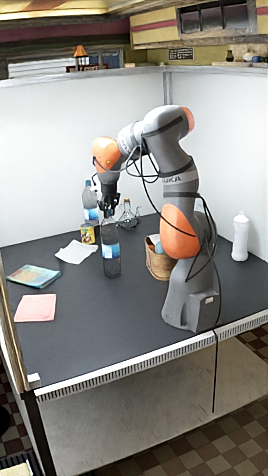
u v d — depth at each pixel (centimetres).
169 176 156.8
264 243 218.7
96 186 200.7
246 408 234.6
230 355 244.5
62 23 758.4
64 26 785.5
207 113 238.1
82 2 695.5
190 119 156.2
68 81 240.2
